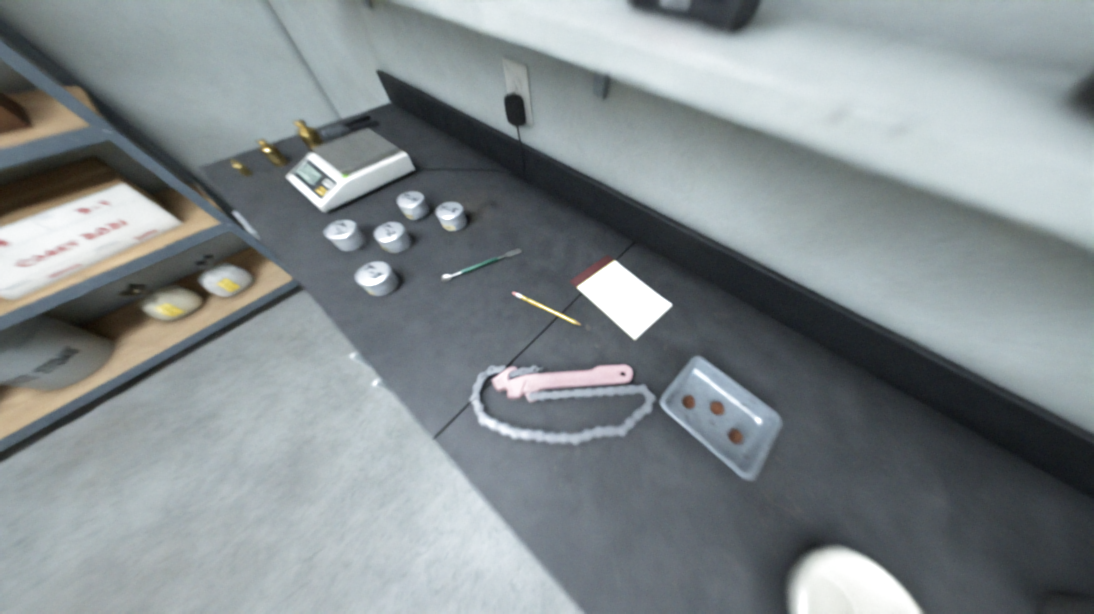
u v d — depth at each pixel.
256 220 0.724
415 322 0.580
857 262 0.465
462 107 0.871
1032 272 0.352
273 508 1.110
